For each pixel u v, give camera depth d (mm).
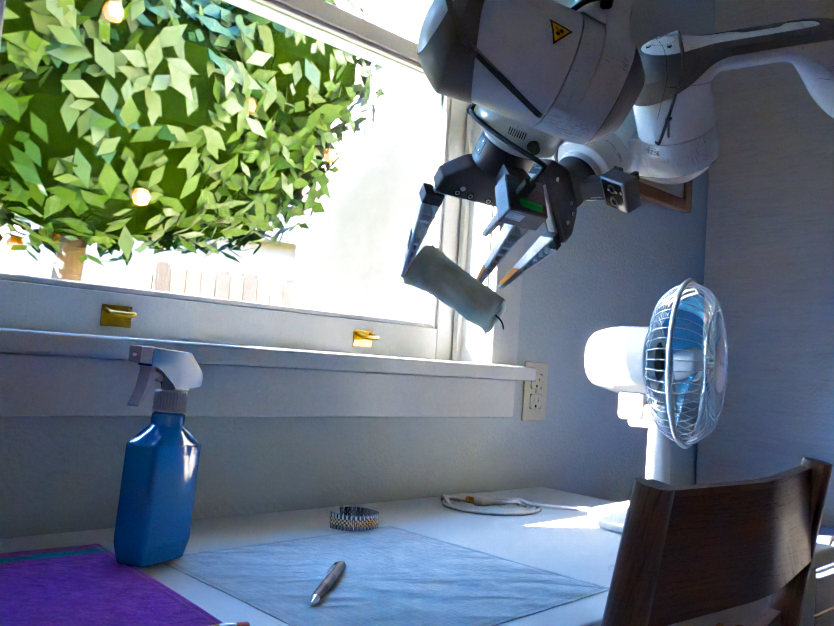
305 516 1043
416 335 1368
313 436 1130
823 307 1740
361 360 1135
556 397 1533
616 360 1128
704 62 891
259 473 1067
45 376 862
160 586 682
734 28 1960
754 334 1848
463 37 563
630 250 1723
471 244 1430
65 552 772
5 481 847
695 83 900
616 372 1131
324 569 783
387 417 1228
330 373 1133
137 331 1021
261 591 696
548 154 736
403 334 1346
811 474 718
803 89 1819
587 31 587
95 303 984
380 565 813
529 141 715
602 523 1087
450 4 566
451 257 1430
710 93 924
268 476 1077
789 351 1785
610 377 1140
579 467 1585
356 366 1129
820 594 1200
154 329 1037
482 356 1384
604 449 1648
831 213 1746
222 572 749
